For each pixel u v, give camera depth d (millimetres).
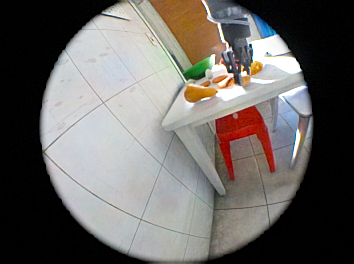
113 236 179
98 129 254
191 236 388
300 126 372
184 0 1006
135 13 626
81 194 170
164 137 478
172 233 319
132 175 294
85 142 217
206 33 1239
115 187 241
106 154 253
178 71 909
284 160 590
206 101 354
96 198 193
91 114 248
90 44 277
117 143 290
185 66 1639
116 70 358
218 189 650
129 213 240
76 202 155
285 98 464
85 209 163
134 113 378
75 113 212
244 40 216
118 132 303
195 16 1124
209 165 525
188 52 1463
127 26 491
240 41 210
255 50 397
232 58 213
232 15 159
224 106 295
